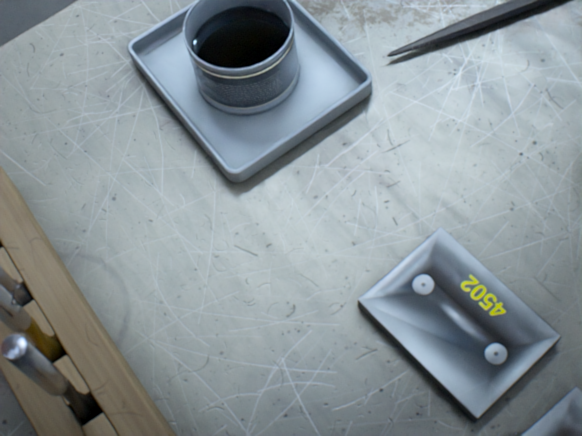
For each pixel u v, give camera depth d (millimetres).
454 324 472
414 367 472
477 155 551
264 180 565
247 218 550
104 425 424
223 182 569
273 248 534
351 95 575
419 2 636
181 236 549
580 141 543
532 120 559
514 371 449
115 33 663
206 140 571
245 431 465
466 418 448
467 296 482
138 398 431
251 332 502
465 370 455
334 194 551
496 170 541
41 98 635
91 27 670
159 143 595
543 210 518
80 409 418
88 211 570
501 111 568
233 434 464
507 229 515
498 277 497
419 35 617
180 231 551
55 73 648
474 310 475
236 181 562
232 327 506
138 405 429
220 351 497
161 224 557
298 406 469
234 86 567
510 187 532
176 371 493
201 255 539
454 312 477
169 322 514
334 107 571
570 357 458
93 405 436
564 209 516
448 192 538
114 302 527
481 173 542
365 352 483
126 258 545
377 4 641
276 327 501
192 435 467
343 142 573
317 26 615
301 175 563
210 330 506
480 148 553
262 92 575
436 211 531
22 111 630
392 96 589
